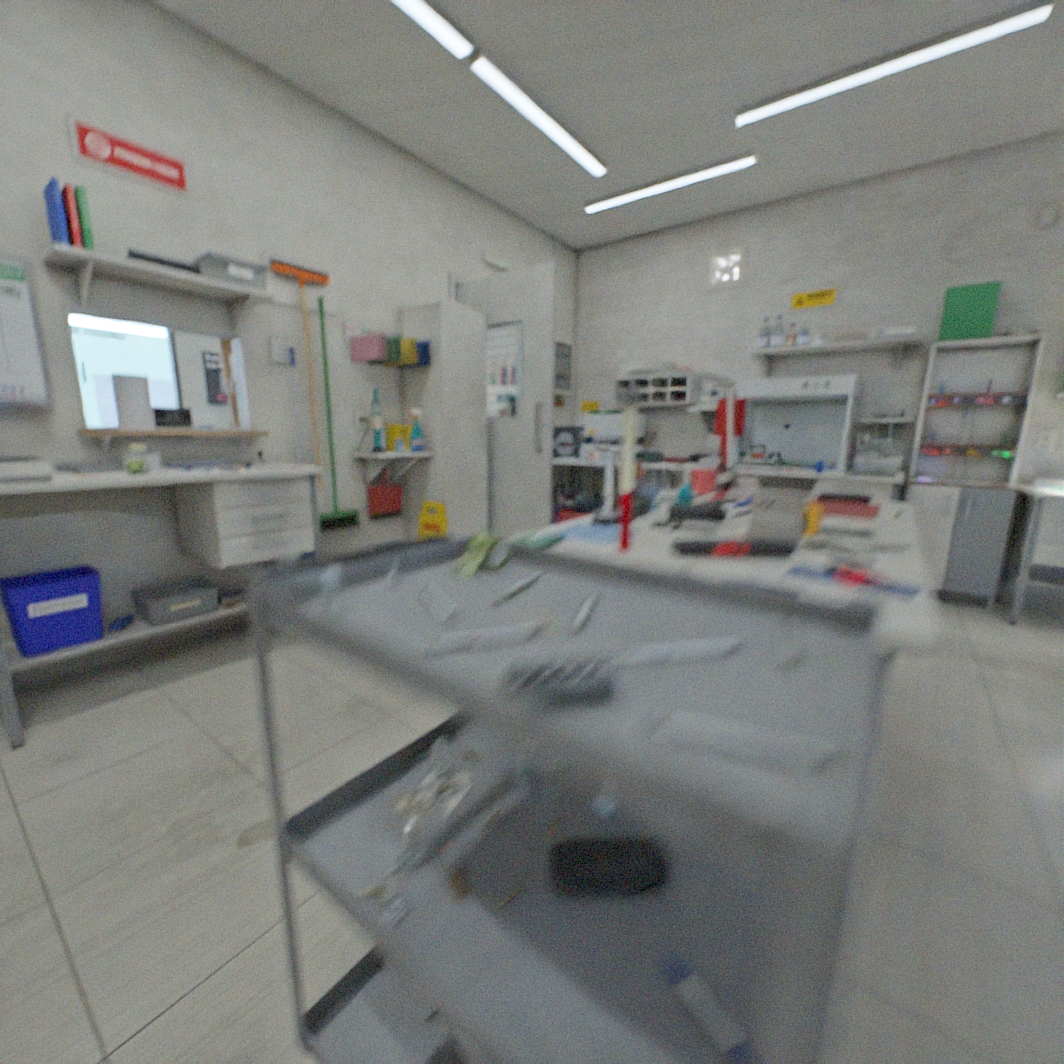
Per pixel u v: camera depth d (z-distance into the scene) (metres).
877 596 0.715
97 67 1.869
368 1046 0.718
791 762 0.335
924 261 3.125
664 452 4.358
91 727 1.683
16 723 1.557
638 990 0.496
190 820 1.290
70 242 1.769
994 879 1.149
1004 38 2.098
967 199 2.966
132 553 2.153
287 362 2.571
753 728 0.373
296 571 0.672
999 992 0.914
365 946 0.980
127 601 2.161
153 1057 0.803
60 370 1.895
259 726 1.701
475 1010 0.477
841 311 3.426
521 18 2.030
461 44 2.113
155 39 1.993
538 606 0.629
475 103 2.557
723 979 0.507
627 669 0.464
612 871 0.592
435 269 3.283
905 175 3.118
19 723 1.563
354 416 2.939
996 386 3.007
